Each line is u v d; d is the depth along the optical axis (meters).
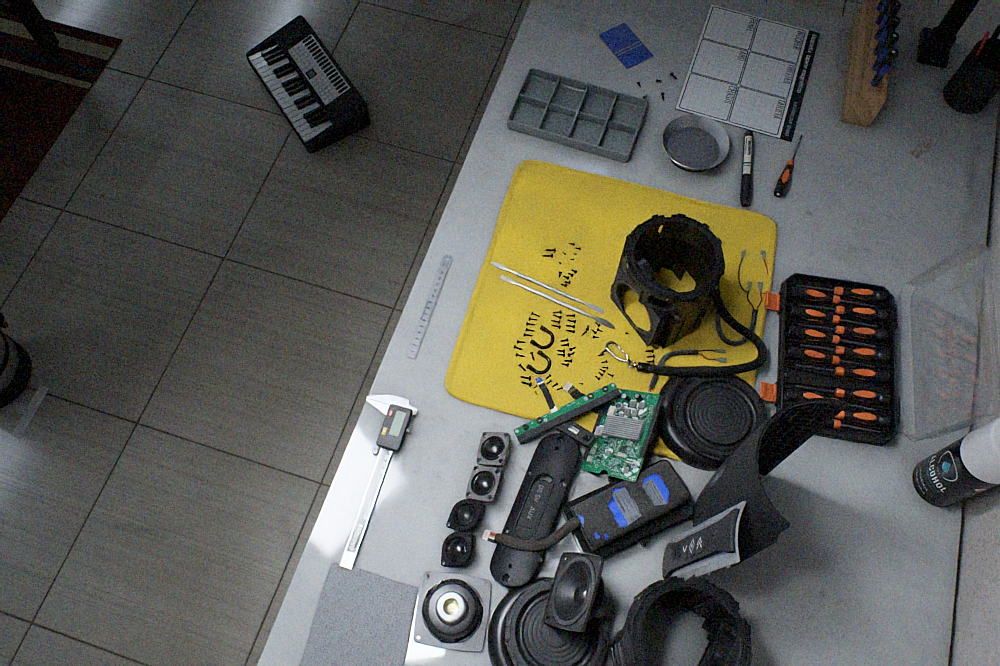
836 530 1.060
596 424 1.107
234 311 2.012
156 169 2.182
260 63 2.286
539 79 1.355
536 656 0.967
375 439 1.105
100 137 2.223
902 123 1.329
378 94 2.291
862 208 1.262
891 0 1.274
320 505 1.818
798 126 1.325
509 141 1.308
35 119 2.238
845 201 1.267
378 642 0.996
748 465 0.827
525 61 1.376
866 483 1.085
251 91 2.292
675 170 1.288
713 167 1.291
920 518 1.067
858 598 1.025
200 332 1.988
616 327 1.172
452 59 2.345
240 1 2.429
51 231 2.101
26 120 2.237
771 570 1.039
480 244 1.230
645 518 1.021
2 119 2.237
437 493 1.076
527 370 1.143
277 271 2.058
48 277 2.046
